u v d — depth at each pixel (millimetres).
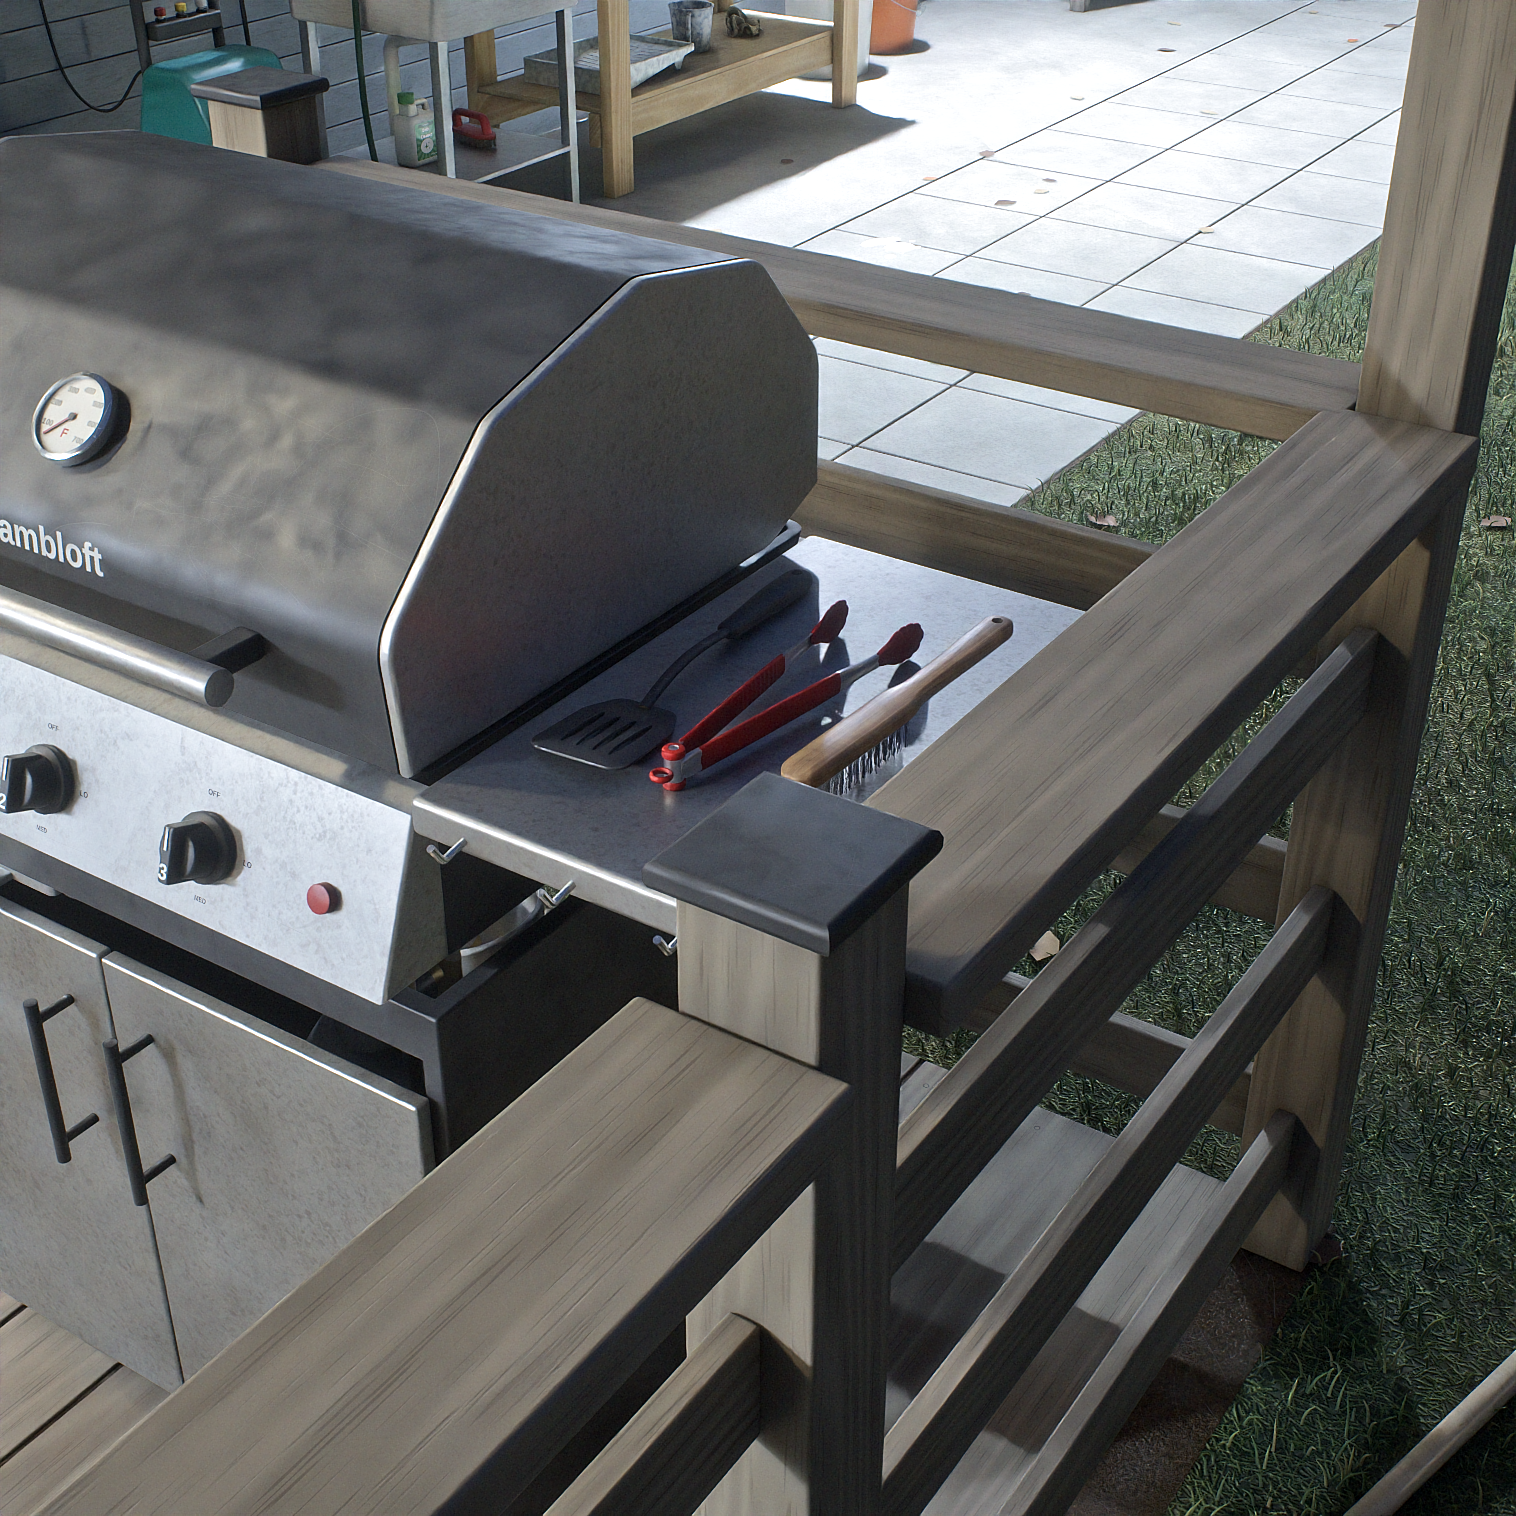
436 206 1684
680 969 1086
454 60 5855
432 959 1489
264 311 1533
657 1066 1057
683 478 1601
